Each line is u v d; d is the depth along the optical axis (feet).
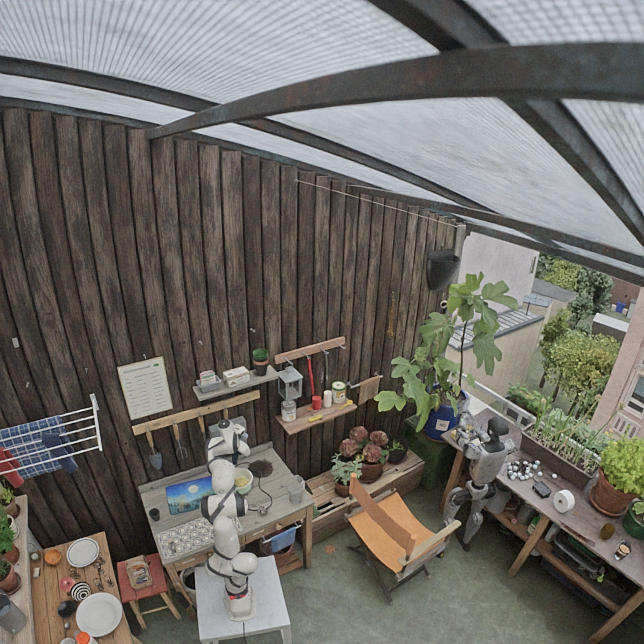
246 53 1.739
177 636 6.612
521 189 3.342
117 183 5.089
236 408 7.902
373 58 1.479
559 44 0.672
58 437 5.090
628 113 1.101
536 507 7.021
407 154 3.467
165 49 1.825
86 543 6.102
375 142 3.325
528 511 7.876
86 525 6.812
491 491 7.826
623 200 2.002
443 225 9.106
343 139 3.623
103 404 6.211
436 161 3.413
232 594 5.545
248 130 4.382
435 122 2.187
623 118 1.158
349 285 8.203
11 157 4.141
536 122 1.307
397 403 7.952
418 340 10.224
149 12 1.335
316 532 8.813
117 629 4.760
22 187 4.367
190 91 2.776
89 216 5.061
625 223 2.391
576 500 7.039
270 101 1.832
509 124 1.768
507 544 8.784
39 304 5.066
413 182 4.634
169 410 6.987
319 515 8.765
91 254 5.277
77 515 6.626
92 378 5.937
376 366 9.678
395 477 8.598
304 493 7.516
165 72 2.314
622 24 0.669
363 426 10.395
